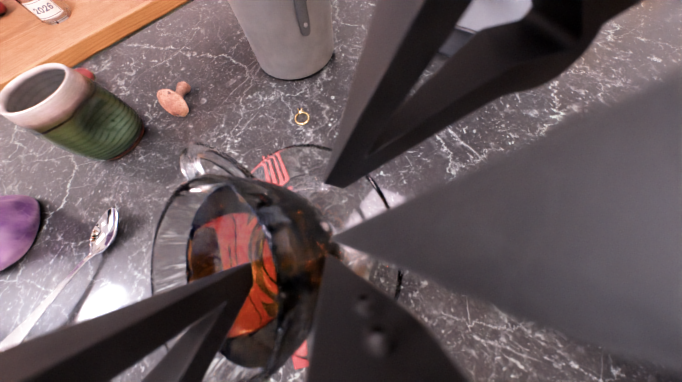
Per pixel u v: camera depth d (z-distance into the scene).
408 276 0.198
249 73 0.332
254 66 0.338
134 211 0.255
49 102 0.216
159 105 0.324
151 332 0.053
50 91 0.259
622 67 0.265
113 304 0.215
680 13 0.290
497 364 0.167
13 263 0.240
